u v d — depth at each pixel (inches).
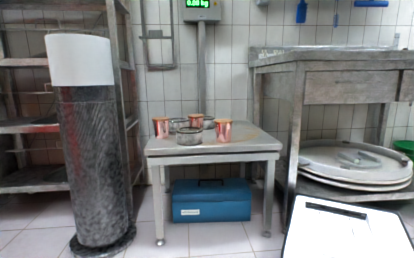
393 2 64.76
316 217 37.49
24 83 60.62
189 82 64.46
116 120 42.01
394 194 47.41
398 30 66.66
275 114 68.86
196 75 64.21
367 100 43.00
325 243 31.19
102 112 38.50
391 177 46.17
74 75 35.43
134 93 62.23
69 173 39.78
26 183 52.41
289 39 64.37
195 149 40.21
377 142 71.57
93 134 38.10
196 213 50.97
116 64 45.86
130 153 67.43
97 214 40.96
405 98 43.62
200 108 64.03
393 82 42.68
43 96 61.76
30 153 64.78
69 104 36.34
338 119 71.10
